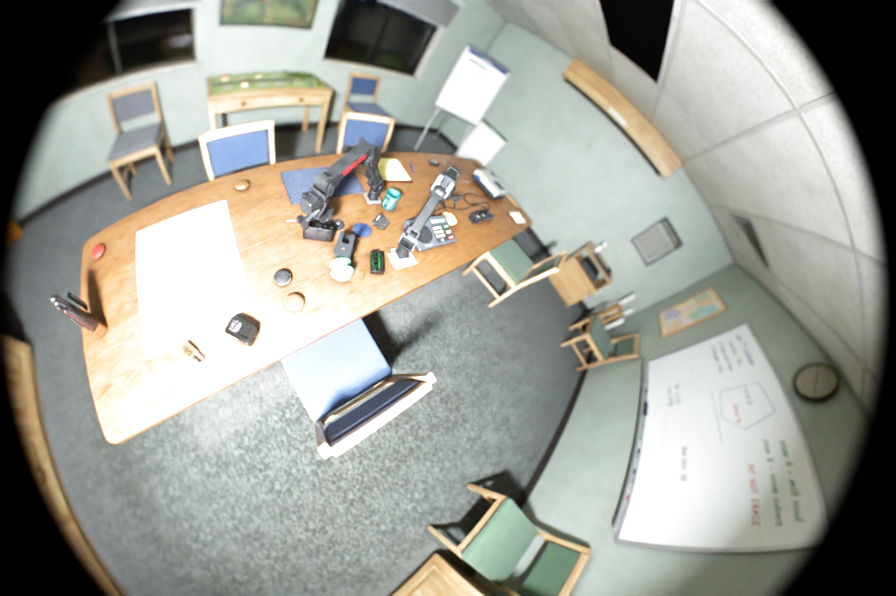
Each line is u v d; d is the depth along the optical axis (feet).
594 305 10.698
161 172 3.312
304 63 4.530
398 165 4.607
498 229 5.410
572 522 3.347
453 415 5.356
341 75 5.809
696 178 4.694
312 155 6.611
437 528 3.848
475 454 5.141
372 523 3.367
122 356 1.029
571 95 6.756
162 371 1.308
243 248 2.311
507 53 7.152
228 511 2.152
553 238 10.805
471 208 5.228
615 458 4.112
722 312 4.365
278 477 2.984
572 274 9.539
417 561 3.265
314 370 2.957
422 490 4.168
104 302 0.981
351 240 2.671
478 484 4.791
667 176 5.870
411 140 10.277
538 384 7.244
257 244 2.436
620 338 8.028
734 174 2.344
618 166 7.115
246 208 2.503
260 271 2.347
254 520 2.334
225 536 1.861
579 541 2.810
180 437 2.235
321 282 2.732
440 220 4.136
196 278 1.844
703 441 2.521
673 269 7.169
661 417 3.943
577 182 8.691
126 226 1.312
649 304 8.539
